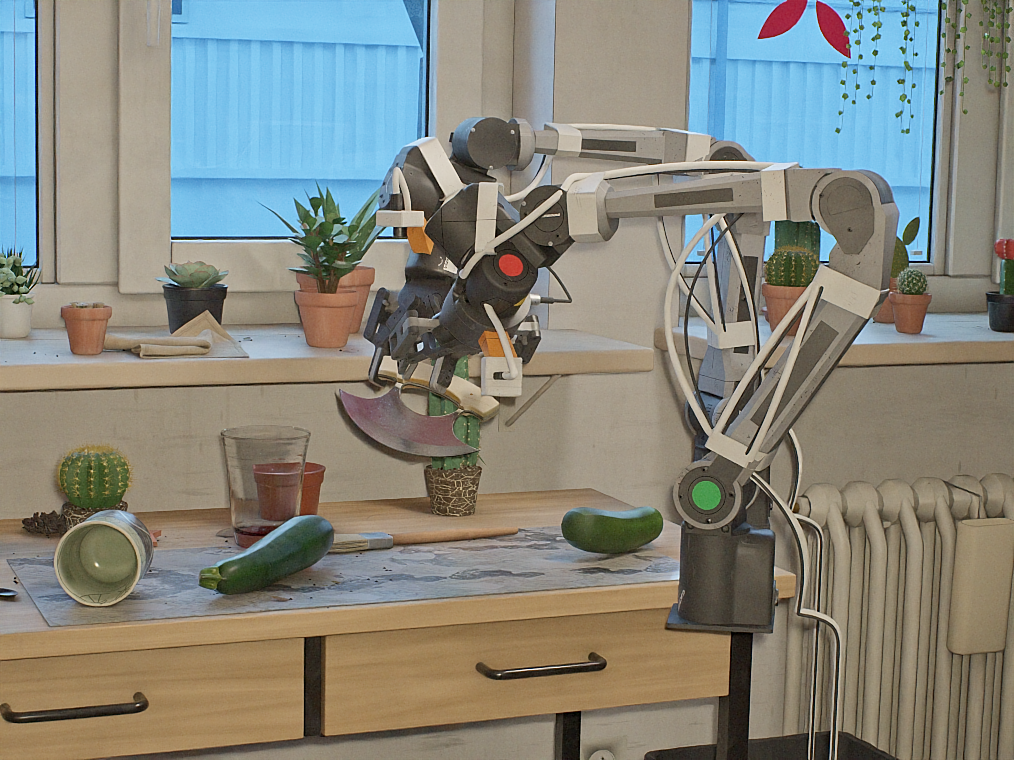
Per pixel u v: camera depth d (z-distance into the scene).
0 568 1.908
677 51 2.678
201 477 2.497
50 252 2.537
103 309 2.236
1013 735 2.824
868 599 2.719
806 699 2.759
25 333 2.412
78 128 2.516
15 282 2.396
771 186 1.666
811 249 2.801
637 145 2.100
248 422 2.512
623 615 1.924
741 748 2.000
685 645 1.956
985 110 3.049
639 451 2.735
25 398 2.398
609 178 1.775
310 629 1.770
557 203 1.744
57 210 2.523
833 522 2.687
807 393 1.695
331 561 1.969
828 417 2.848
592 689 1.922
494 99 2.733
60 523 2.056
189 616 1.737
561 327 2.665
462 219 1.781
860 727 2.861
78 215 2.531
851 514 2.725
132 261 2.548
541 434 2.674
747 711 1.997
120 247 2.540
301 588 1.850
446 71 2.680
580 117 2.635
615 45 2.641
